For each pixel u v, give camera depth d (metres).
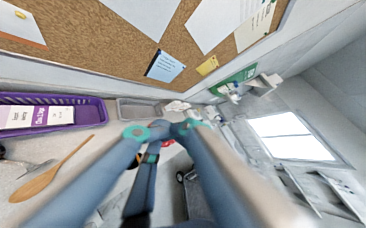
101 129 0.352
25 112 0.237
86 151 0.294
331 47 0.591
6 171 0.196
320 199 1.168
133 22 0.172
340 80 0.802
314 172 1.176
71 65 0.222
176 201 1.119
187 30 0.216
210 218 1.056
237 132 1.772
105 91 0.366
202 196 1.138
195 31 0.223
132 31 0.187
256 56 0.439
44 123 0.249
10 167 0.201
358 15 0.348
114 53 0.222
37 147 0.237
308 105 1.153
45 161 0.234
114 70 0.274
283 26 0.283
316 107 1.113
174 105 0.602
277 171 1.427
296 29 0.329
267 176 1.523
